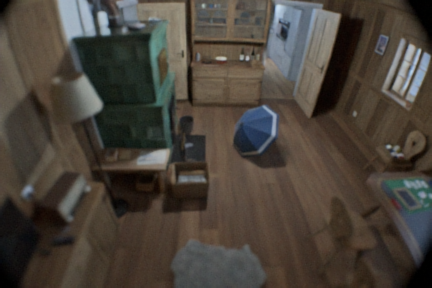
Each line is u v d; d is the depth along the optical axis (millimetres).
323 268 1863
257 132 2945
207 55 4360
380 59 3176
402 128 2781
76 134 2075
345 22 3927
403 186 1796
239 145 3184
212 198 2633
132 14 3785
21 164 1377
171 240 2185
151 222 2347
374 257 2003
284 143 3578
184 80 4551
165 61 2714
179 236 2225
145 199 2596
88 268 1492
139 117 2444
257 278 1858
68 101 1464
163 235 2227
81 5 1946
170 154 2998
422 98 2385
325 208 2530
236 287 1780
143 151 2620
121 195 2632
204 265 1948
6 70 1200
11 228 1043
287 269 1957
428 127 2300
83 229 1442
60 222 1420
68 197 1439
